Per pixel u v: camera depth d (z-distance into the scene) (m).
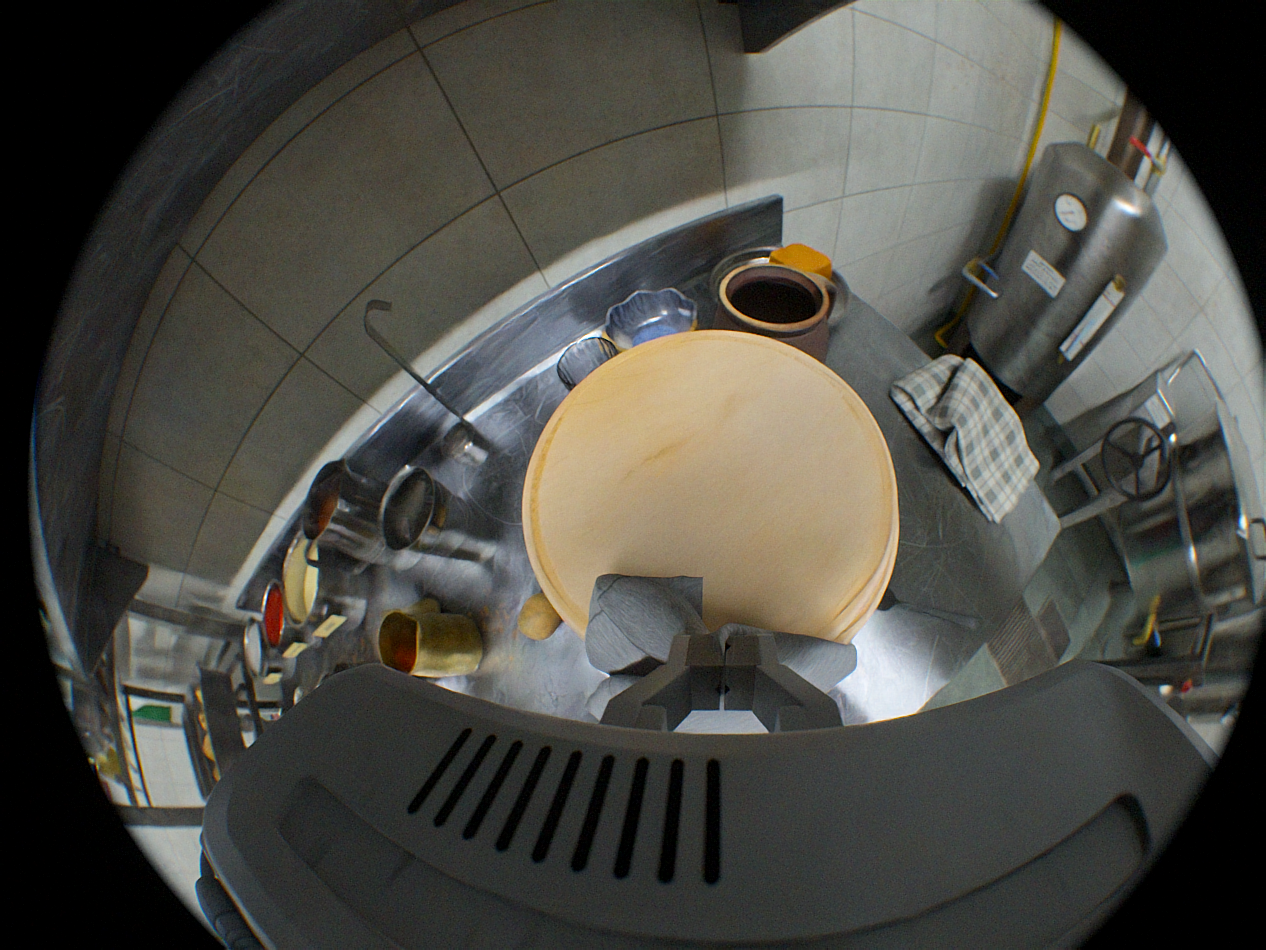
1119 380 0.488
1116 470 0.629
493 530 0.386
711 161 0.336
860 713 0.260
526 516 0.232
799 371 0.230
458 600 0.382
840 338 0.405
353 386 0.340
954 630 0.262
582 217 0.343
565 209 0.324
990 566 0.271
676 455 0.225
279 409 0.278
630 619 0.158
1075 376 0.717
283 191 0.114
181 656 0.282
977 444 0.288
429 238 0.266
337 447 0.385
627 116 0.245
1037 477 0.965
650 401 0.244
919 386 0.332
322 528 0.319
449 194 0.238
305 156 0.104
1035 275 0.464
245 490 0.298
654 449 0.230
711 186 0.373
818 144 0.346
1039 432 1.017
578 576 0.210
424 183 0.212
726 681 0.085
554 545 0.220
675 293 0.414
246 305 0.164
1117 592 0.607
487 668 0.346
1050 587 0.807
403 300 0.304
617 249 0.407
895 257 0.698
